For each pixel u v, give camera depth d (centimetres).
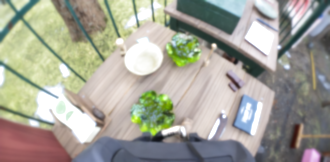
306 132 106.0
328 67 152.4
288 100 126.1
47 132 31.2
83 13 131.7
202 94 40.8
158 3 193.5
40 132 27.7
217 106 39.2
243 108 36.7
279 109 121.9
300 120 113.8
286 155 98.2
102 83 42.3
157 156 13.7
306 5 70.7
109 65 45.2
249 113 35.9
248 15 50.2
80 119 29.7
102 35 164.5
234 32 44.7
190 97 40.5
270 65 38.9
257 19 48.8
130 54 41.5
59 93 129.0
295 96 128.0
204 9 41.4
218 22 42.4
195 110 38.7
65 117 27.4
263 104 39.0
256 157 102.0
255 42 41.8
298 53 160.6
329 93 127.3
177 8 47.6
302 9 78.5
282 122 115.1
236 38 43.4
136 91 41.2
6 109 31.5
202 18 45.1
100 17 157.2
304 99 125.5
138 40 48.7
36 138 23.9
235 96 40.5
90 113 31.1
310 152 84.5
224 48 50.3
